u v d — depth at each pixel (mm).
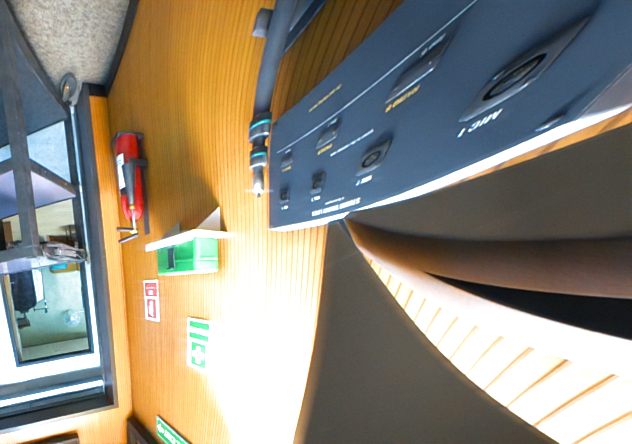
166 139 864
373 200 347
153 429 1627
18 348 3261
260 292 675
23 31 923
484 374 328
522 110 277
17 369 3174
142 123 976
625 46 257
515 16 285
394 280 376
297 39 451
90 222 1558
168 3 722
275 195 492
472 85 294
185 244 785
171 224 1002
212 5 596
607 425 297
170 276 1108
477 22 297
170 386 1315
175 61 722
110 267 1557
